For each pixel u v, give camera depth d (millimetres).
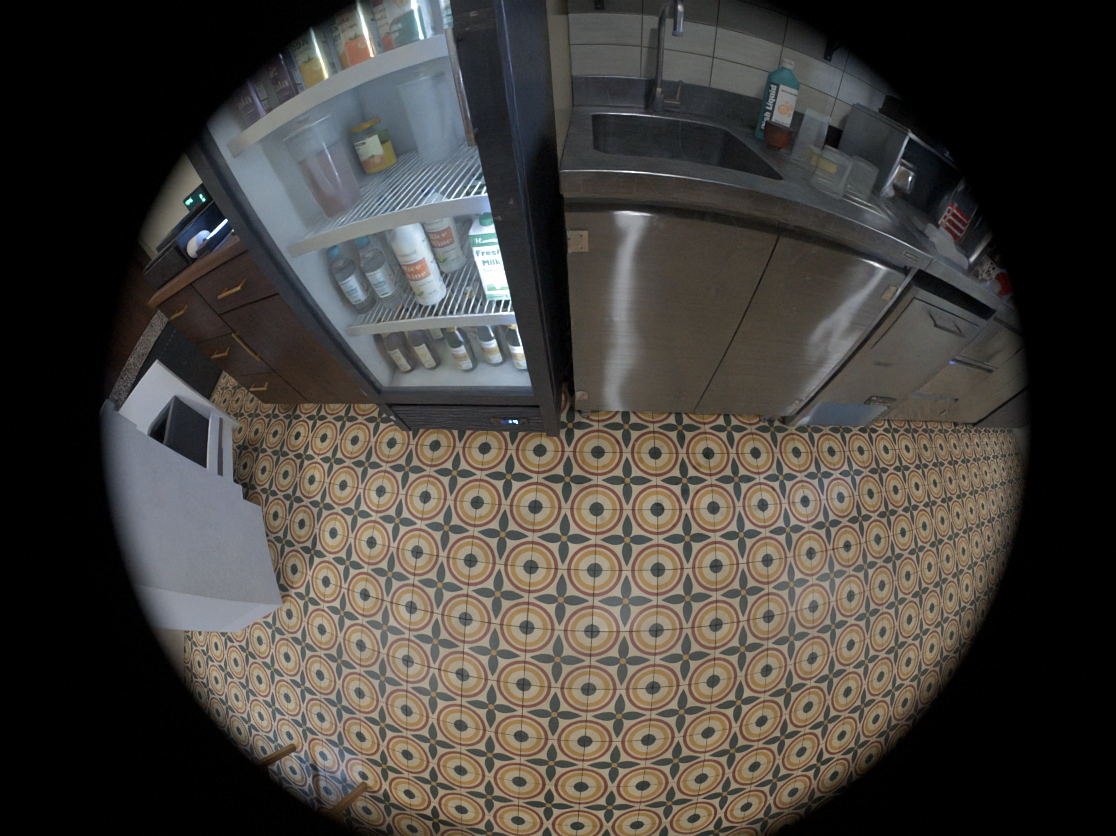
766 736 618
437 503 1088
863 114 383
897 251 363
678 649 826
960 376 642
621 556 983
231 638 763
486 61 219
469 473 1136
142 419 664
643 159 406
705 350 769
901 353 621
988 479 864
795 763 528
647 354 804
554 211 776
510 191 393
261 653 760
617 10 382
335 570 967
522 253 496
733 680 749
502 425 1082
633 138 666
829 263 472
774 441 1126
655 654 826
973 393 703
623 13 389
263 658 751
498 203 411
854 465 1044
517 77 281
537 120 444
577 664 827
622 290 628
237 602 662
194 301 577
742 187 368
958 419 909
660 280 594
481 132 308
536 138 453
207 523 697
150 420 706
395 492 1110
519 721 735
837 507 977
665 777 597
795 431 1138
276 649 783
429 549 1013
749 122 614
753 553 945
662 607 896
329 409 1300
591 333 751
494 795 581
